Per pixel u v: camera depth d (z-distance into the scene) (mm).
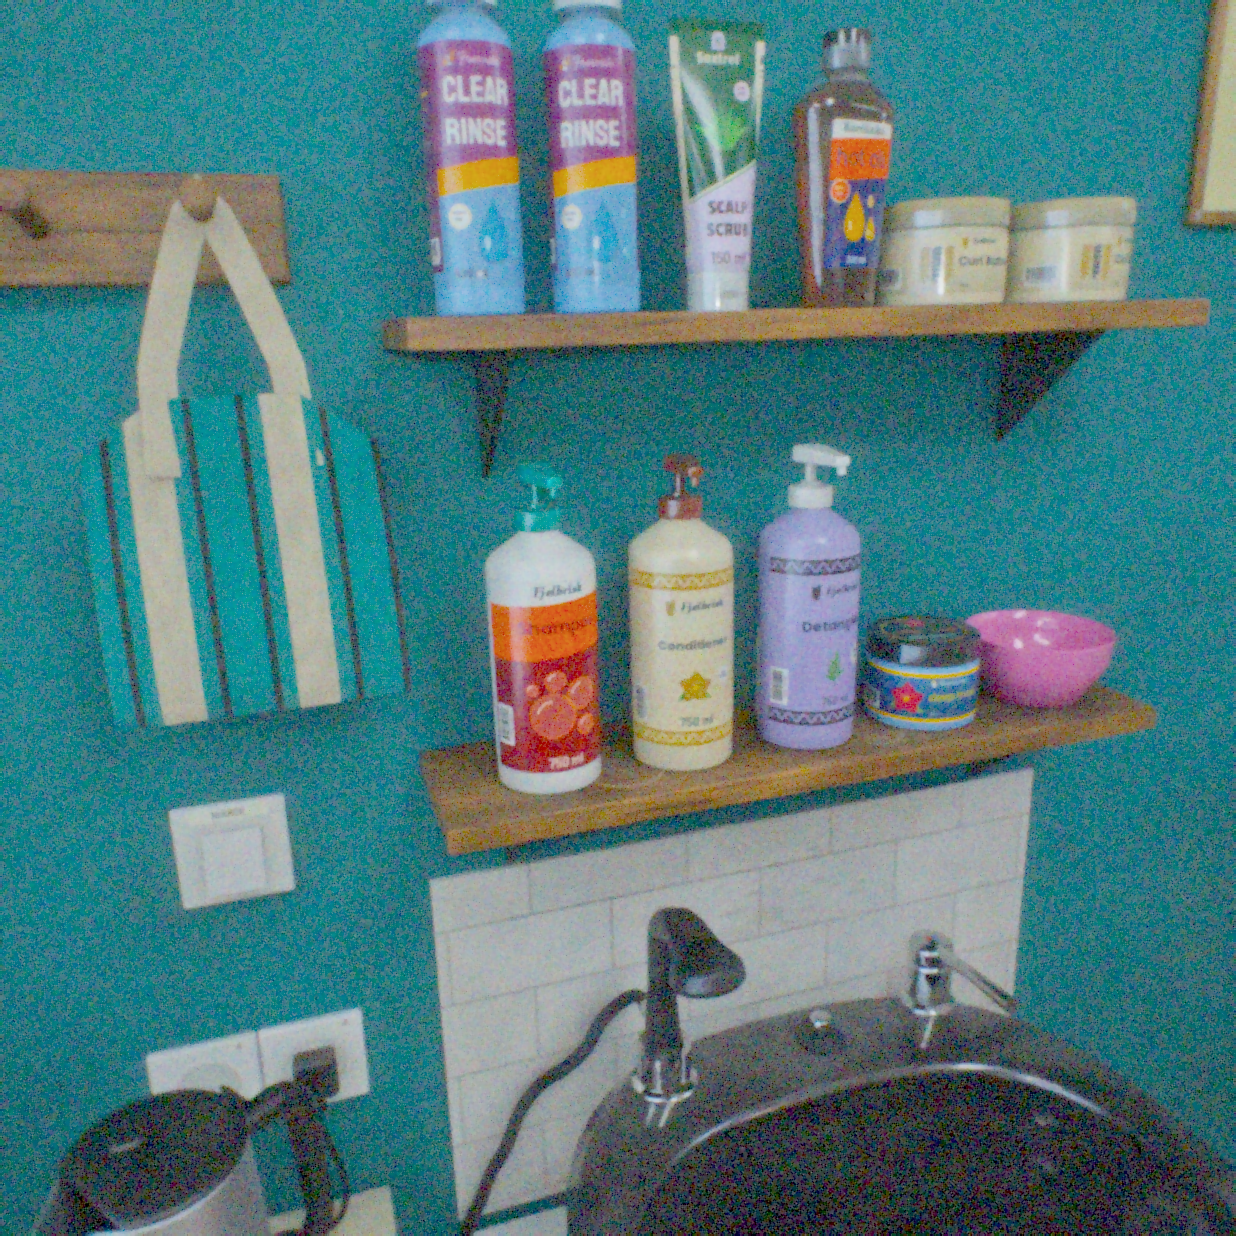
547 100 661
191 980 828
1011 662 870
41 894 773
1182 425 1009
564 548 720
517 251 671
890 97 827
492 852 886
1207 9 899
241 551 688
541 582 704
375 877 857
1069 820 1098
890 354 886
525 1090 951
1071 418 964
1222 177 937
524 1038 936
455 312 667
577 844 911
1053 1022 1171
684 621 748
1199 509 1044
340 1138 910
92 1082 824
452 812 728
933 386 908
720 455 859
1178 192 938
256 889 815
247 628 700
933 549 952
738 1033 953
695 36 691
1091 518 1002
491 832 712
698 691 765
